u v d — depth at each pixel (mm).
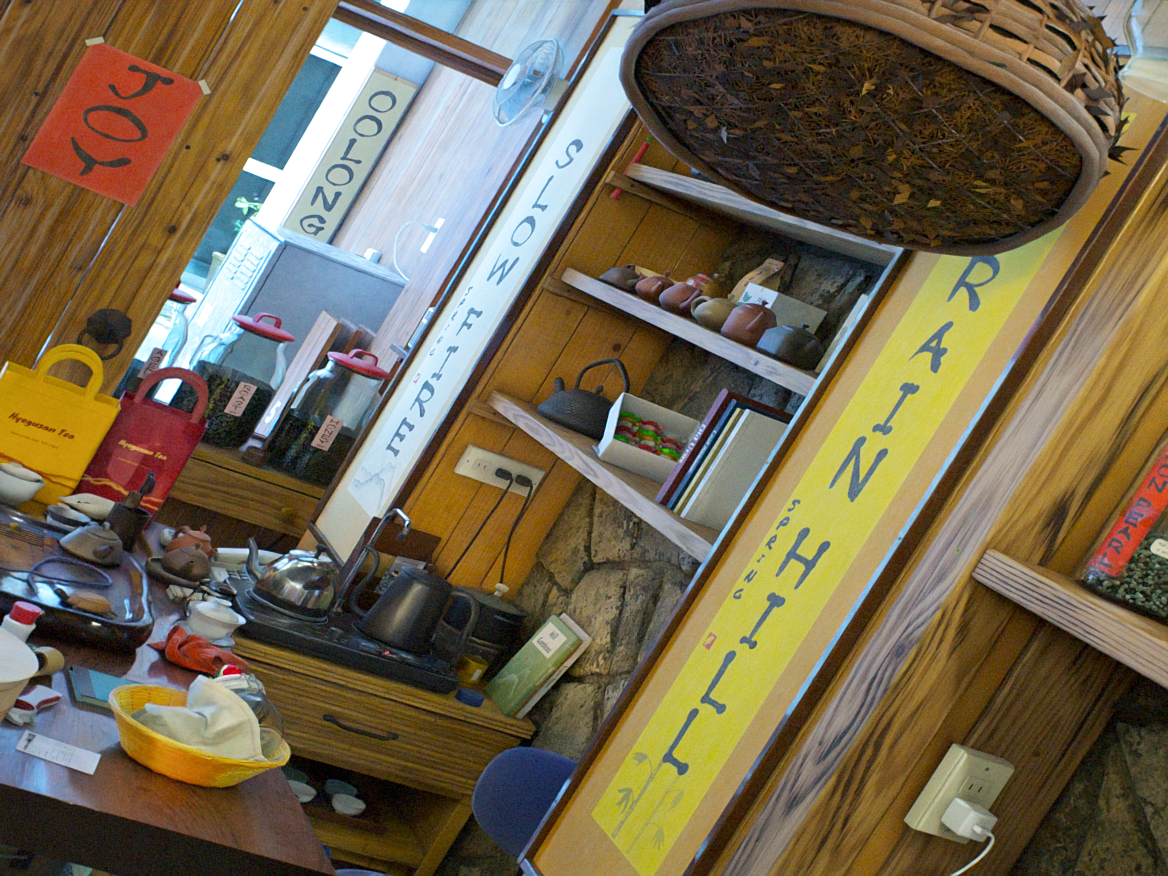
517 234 4287
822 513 2677
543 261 4054
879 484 2590
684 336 3413
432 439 4101
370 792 4131
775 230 3784
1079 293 2426
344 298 5630
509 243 4304
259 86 4525
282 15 4497
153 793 2555
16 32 4414
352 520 4334
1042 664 2417
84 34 4438
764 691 2593
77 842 2432
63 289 4558
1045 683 2426
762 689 2599
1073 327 2392
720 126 2428
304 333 5628
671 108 2465
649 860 2640
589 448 3678
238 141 4545
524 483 4105
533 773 3368
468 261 4468
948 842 2456
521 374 4100
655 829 2664
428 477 4111
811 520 2693
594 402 3905
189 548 3656
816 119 2312
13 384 3797
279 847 2542
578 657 3831
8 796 2397
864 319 2809
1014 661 2423
